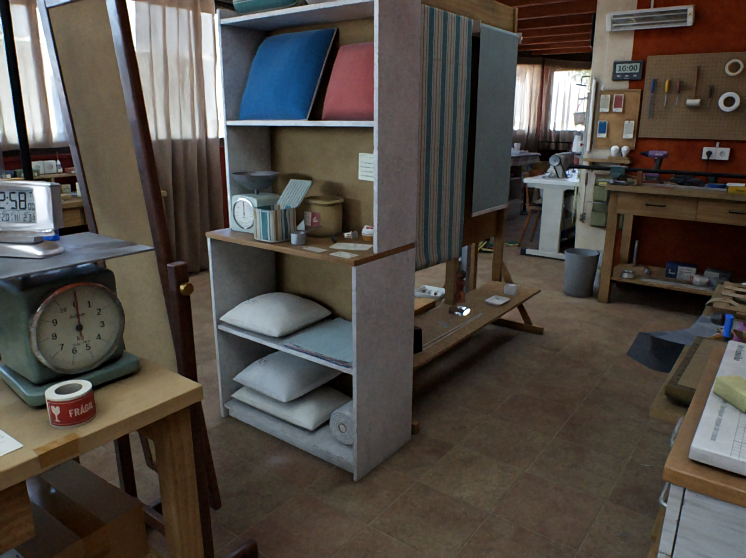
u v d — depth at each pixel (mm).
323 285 2508
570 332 3612
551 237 5477
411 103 1994
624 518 1912
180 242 4751
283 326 2270
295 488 2072
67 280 928
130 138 1286
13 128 3642
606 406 2673
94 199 1480
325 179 2369
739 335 1756
